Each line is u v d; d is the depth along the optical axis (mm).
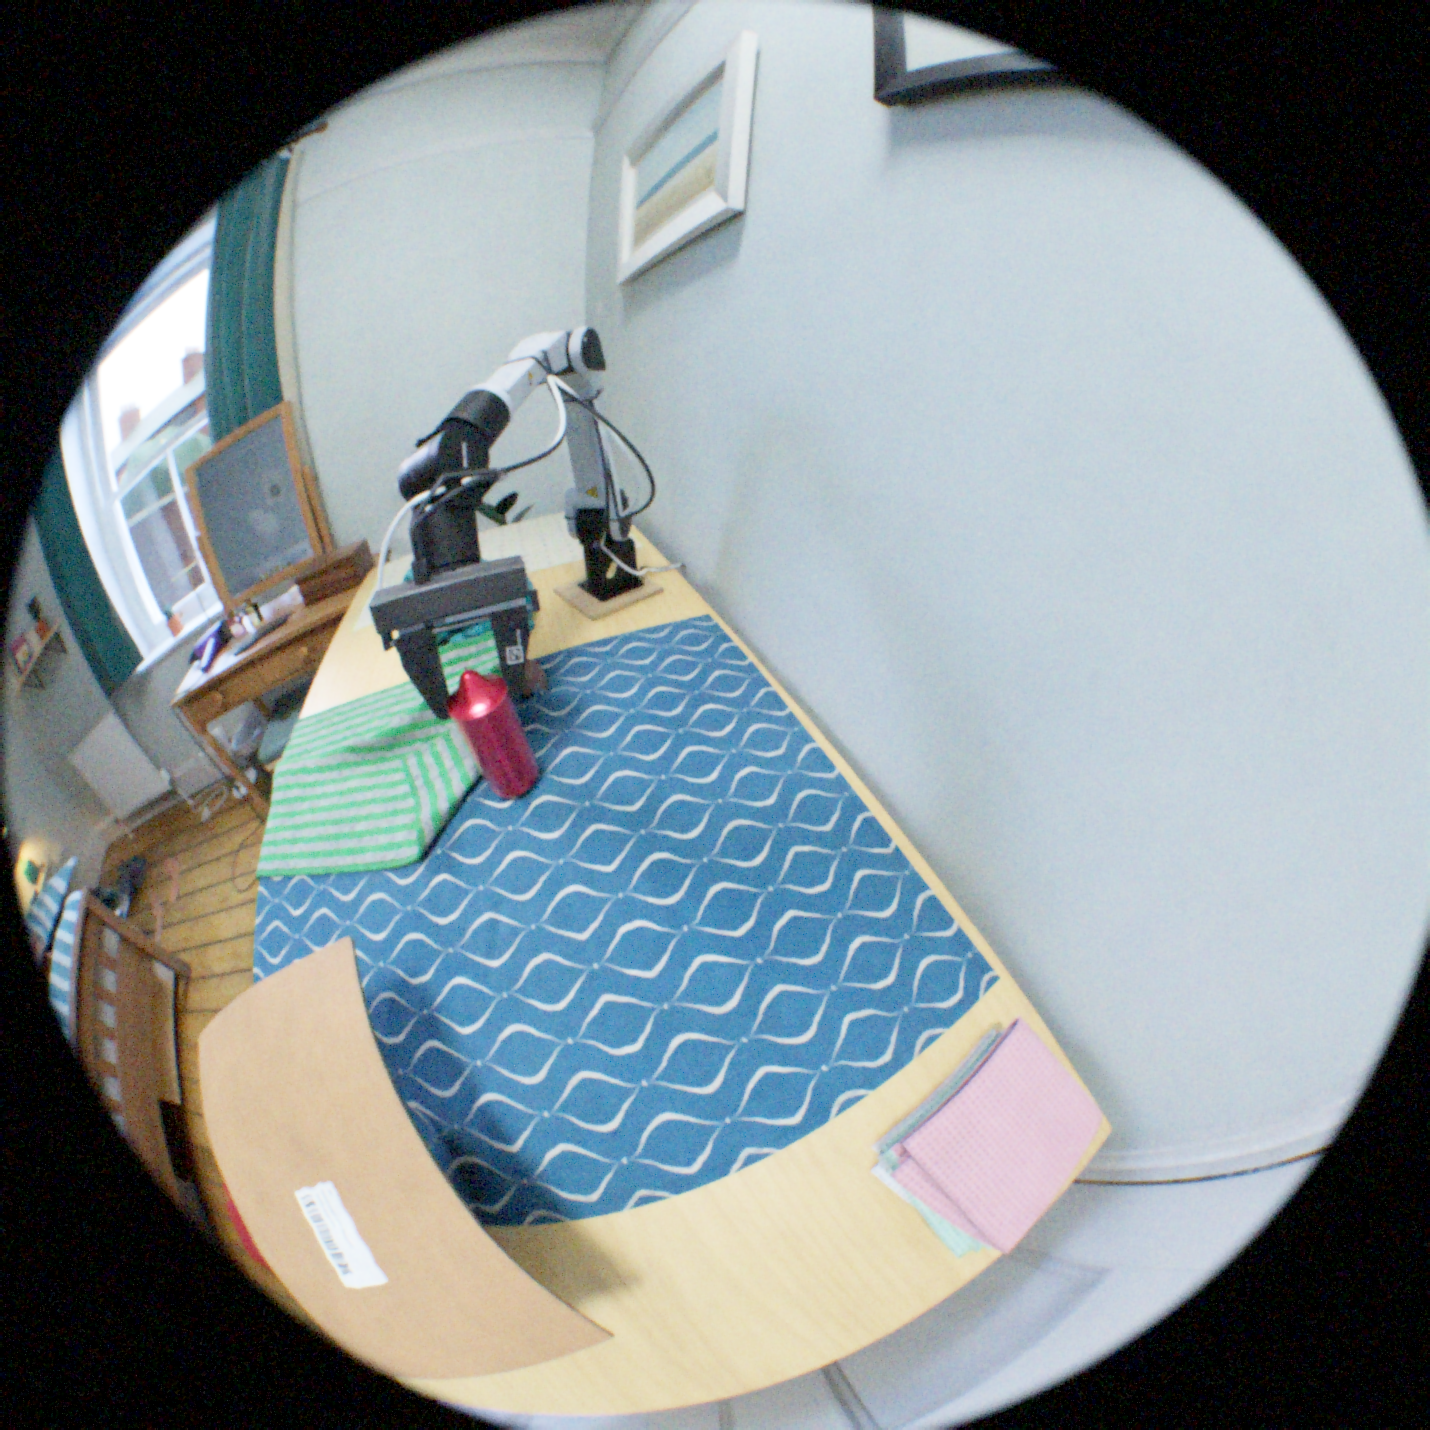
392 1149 95
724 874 362
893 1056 248
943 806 378
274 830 309
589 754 448
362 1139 91
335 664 546
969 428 223
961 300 165
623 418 885
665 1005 278
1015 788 293
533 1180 159
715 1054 252
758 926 329
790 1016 276
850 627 433
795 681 570
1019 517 221
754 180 207
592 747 455
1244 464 65
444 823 360
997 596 263
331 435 755
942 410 235
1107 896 217
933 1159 153
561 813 393
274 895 260
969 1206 118
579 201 568
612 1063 240
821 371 318
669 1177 179
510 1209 135
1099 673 203
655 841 381
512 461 1218
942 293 172
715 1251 133
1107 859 217
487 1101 199
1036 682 253
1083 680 216
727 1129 210
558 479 1356
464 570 260
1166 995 155
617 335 746
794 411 378
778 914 337
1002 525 236
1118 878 208
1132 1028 180
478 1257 61
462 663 533
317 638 769
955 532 276
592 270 751
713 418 526
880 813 415
